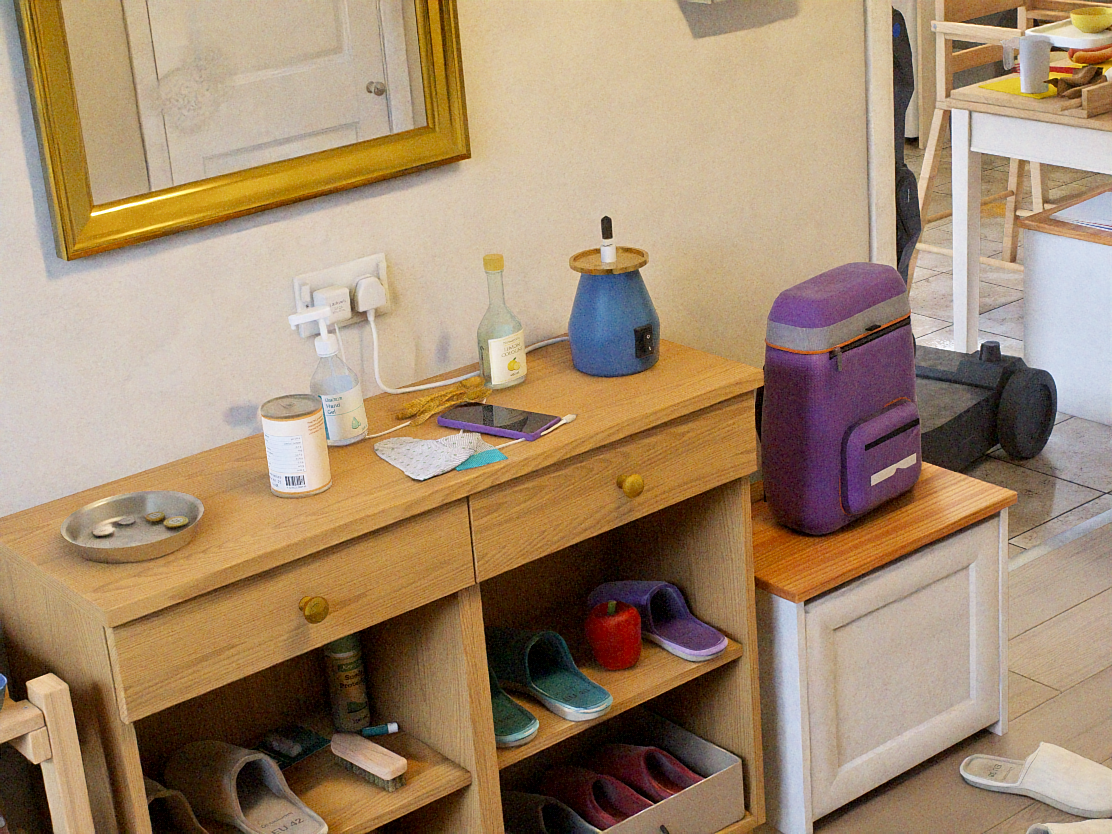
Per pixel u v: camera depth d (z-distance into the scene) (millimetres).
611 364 2830
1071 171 6793
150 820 2632
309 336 2786
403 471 2573
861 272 3130
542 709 2859
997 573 3298
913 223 4303
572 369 2888
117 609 2265
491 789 2730
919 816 3196
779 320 3057
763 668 3103
